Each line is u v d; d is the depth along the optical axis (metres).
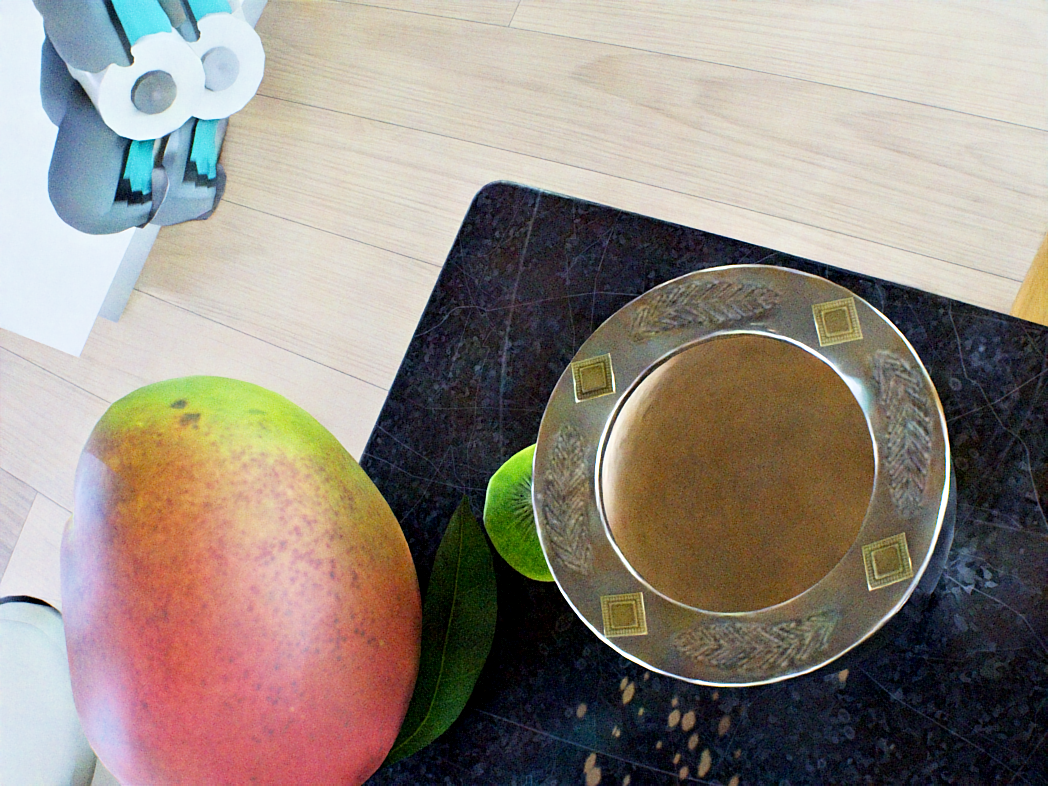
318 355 1.367
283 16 1.556
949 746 0.284
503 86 1.350
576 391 0.243
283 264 1.431
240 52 0.091
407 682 0.316
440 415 0.381
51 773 0.496
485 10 1.394
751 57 1.210
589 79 1.297
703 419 0.291
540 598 0.348
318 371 1.360
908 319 0.319
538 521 0.239
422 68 1.414
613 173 1.250
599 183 1.254
